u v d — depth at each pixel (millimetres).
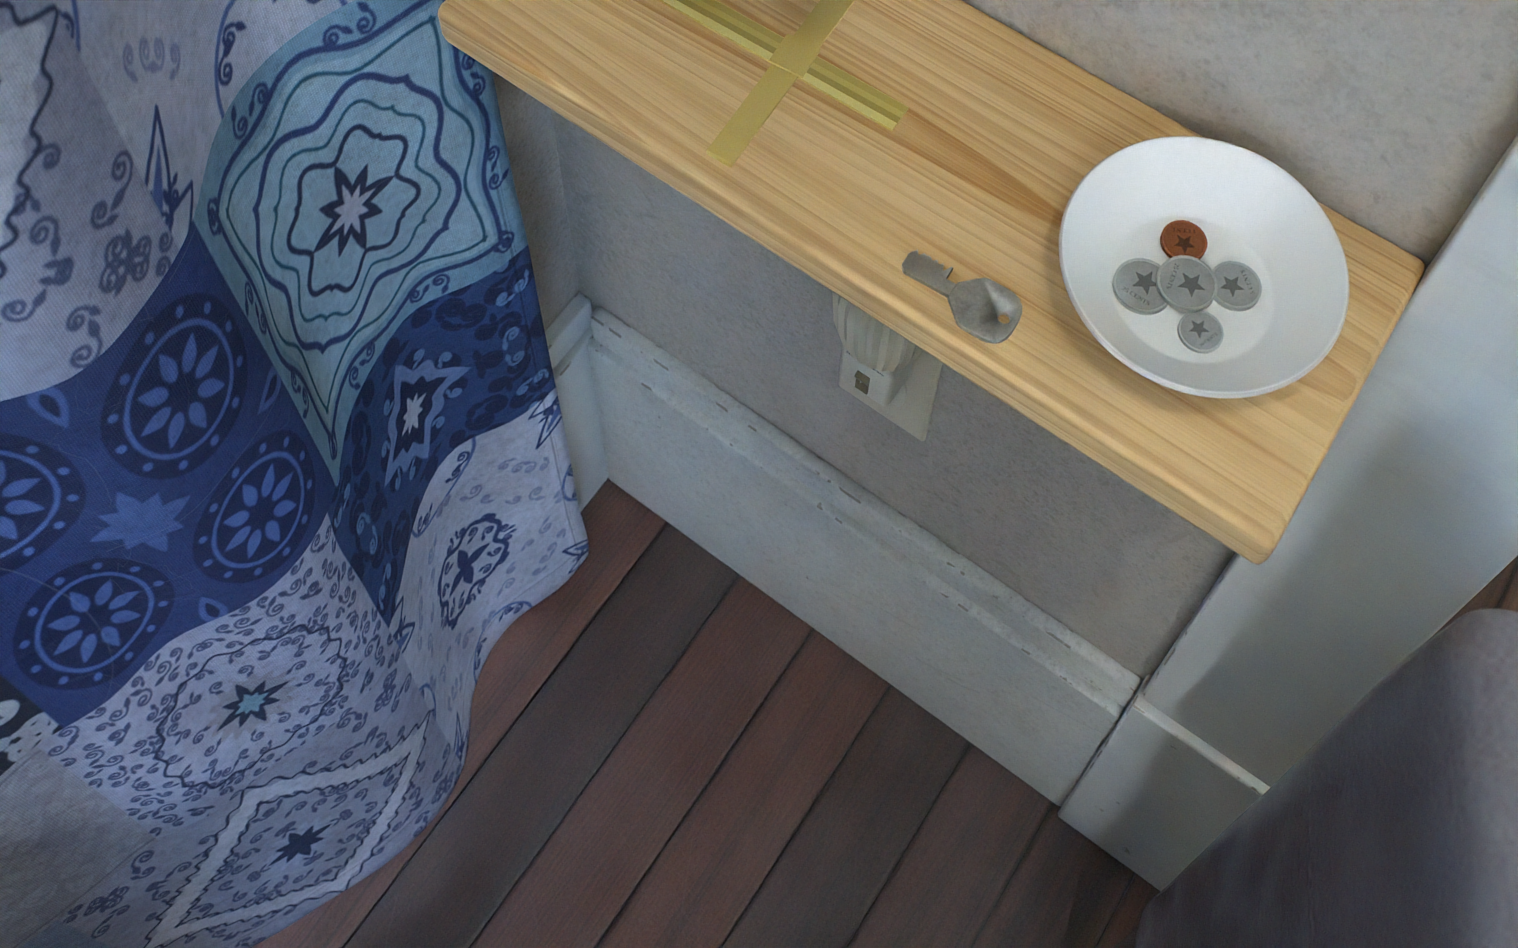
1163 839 1058
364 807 992
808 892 1128
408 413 866
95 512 615
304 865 1000
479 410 930
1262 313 545
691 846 1143
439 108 709
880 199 576
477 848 1138
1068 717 1030
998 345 545
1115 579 893
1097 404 535
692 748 1178
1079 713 1014
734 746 1181
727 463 1094
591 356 1115
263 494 692
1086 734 1031
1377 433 627
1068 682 991
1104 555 882
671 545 1261
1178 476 522
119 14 501
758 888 1130
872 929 1116
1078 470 833
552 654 1213
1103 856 1145
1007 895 1130
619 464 1243
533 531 1092
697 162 582
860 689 1205
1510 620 452
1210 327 540
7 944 807
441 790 1090
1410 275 564
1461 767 440
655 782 1165
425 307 820
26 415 548
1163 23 570
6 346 513
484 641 1147
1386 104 531
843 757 1182
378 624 873
